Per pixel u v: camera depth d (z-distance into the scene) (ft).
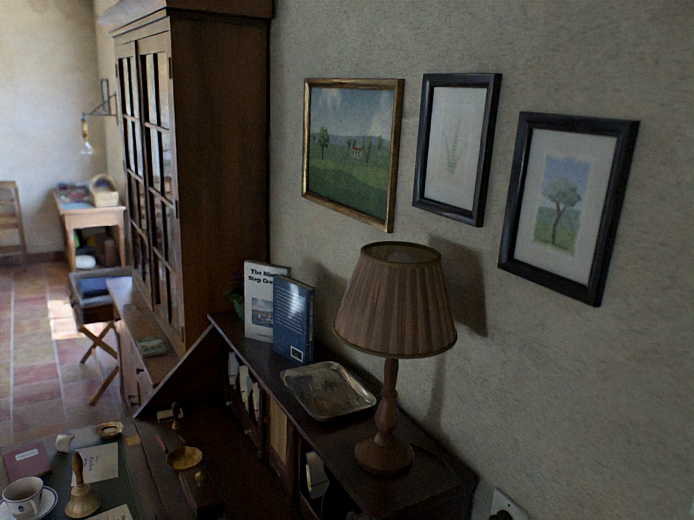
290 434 4.332
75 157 17.462
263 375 4.639
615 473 2.682
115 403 10.280
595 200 2.590
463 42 3.245
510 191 2.990
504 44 2.978
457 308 3.568
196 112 5.448
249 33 5.491
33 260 17.664
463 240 3.443
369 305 3.069
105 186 15.681
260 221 6.146
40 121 16.693
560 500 3.003
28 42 15.975
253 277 5.104
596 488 2.789
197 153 5.569
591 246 2.637
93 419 9.753
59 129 17.012
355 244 4.614
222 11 5.131
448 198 3.499
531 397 3.100
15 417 9.698
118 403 10.277
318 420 4.009
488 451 3.466
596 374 2.712
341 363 4.912
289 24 5.219
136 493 4.623
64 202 15.324
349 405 4.235
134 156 7.668
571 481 2.922
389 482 3.435
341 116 4.544
